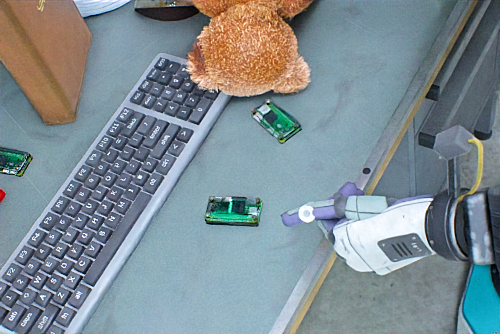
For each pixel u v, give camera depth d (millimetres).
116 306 796
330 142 863
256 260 790
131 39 1057
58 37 946
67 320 777
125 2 1097
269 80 877
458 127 549
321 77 928
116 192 864
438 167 1286
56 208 866
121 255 819
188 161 888
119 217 843
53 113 970
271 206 828
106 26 1088
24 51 874
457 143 543
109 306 798
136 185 872
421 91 893
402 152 1083
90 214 855
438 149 557
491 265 1264
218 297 774
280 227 808
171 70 965
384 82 900
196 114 912
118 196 862
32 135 985
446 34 923
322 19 992
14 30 846
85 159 910
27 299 800
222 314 761
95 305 794
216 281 786
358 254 651
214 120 918
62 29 962
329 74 928
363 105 885
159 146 893
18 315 791
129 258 830
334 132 871
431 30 934
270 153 874
